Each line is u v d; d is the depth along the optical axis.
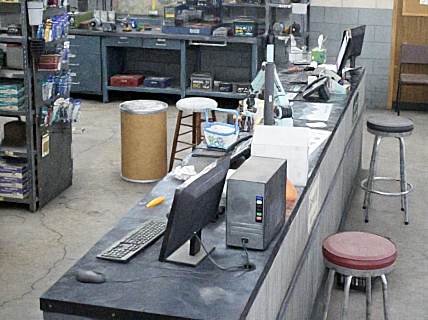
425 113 9.832
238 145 4.605
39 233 6.098
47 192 6.708
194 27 9.774
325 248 3.940
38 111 6.457
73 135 8.721
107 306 2.893
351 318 4.880
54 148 6.780
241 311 2.868
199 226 3.260
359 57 9.996
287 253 3.751
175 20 9.850
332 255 3.888
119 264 3.234
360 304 5.055
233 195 3.355
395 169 7.695
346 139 6.134
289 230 3.762
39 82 6.441
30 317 4.850
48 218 6.393
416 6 9.685
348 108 6.124
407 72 9.889
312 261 4.655
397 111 9.915
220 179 3.309
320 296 5.109
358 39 7.203
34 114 6.677
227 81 10.483
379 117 6.393
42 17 6.416
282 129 4.292
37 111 6.441
